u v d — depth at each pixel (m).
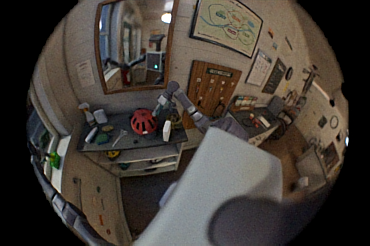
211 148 0.133
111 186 0.731
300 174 1.182
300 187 0.700
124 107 0.700
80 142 0.413
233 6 0.293
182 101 0.565
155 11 0.282
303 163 1.196
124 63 0.459
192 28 0.419
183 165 1.400
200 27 0.424
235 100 1.045
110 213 0.434
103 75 0.443
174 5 0.271
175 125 0.707
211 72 0.702
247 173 0.108
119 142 0.526
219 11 0.336
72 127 0.373
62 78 0.214
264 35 0.495
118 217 0.508
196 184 0.093
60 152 0.212
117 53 0.392
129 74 0.525
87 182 0.379
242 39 0.523
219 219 0.055
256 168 0.114
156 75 0.603
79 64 0.290
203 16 0.364
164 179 1.187
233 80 0.825
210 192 0.087
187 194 0.084
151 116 0.606
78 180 0.264
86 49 0.259
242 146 0.143
